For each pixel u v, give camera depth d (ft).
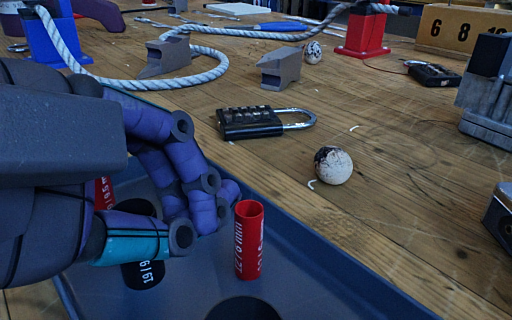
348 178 0.796
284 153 0.947
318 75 1.554
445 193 0.801
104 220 0.328
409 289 0.568
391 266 0.610
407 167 0.896
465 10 1.750
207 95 1.313
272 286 0.558
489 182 0.844
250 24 2.613
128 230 0.337
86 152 0.201
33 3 1.458
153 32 2.301
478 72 0.957
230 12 2.997
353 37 1.833
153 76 1.499
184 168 0.404
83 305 0.520
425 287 0.572
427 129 1.095
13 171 0.173
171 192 0.438
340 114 1.183
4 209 0.228
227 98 1.290
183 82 1.358
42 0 1.473
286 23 2.500
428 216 0.729
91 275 0.569
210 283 0.560
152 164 0.427
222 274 0.577
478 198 0.787
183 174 0.408
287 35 2.114
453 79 1.431
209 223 0.407
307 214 0.728
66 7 1.532
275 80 1.351
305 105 1.246
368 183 0.831
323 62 1.741
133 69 1.582
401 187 0.819
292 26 2.381
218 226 0.425
